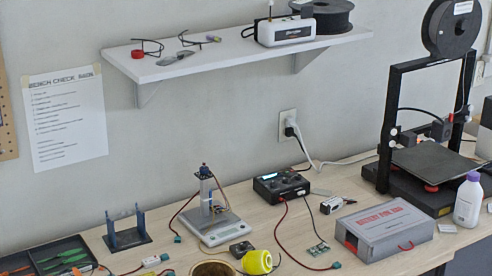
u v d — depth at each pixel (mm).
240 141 2132
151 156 1960
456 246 1943
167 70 1594
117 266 1762
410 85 2497
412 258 1813
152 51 1723
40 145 1747
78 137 1800
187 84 1932
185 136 2001
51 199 1828
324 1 1964
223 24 1921
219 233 1873
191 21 1857
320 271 1754
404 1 2303
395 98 2024
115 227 1930
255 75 2061
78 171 1842
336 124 2353
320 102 2266
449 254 1853
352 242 1867
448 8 1909
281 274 1740
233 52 1725
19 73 1641
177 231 1915
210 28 1901
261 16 1986
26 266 1745
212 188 2143
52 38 1653
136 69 1597
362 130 2444
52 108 1725
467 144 2553
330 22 1874
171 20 1821
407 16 2341
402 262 1795
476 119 2679
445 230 1994
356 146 2460
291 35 1770
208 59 1671
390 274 1747
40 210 1823
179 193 2074
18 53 1620
